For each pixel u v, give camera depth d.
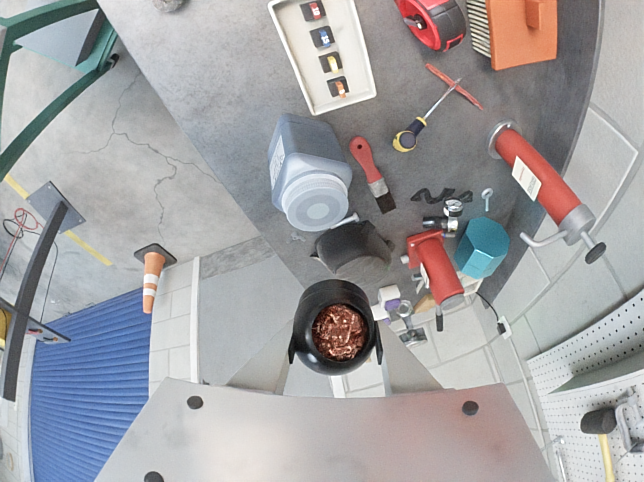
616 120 0.213
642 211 0.210
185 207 1.584
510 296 0.792
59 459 1.354
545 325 0.586
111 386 1.703
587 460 0.286
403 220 0.582
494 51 0.241
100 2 0.162
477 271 0.618
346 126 0.381
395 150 0.430
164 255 1.859
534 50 0.230
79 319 2.265
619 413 0.216
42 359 2.163
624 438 0.177
